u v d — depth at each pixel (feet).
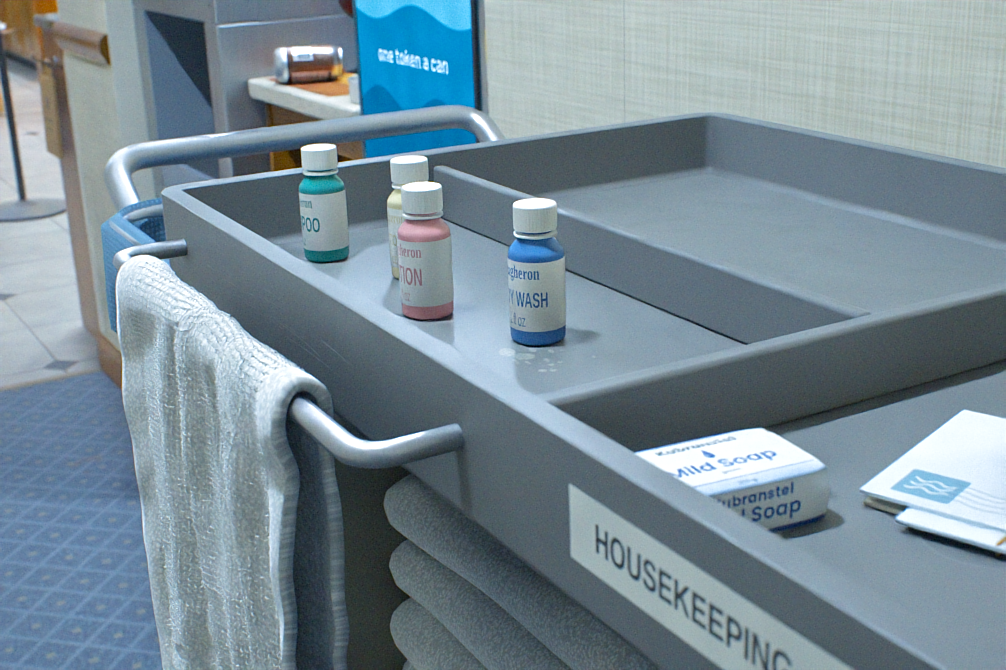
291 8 8.561
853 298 2.644
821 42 3.640
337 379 2.265
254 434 2.118
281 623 2.152
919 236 3.068
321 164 2.964
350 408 2.237
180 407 2.411
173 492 2.607
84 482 9.728
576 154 3.573
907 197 3.171
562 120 4.822
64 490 9.609
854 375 2.101
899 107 3.446
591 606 1.640
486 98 5.881
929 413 2.076
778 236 3.112
